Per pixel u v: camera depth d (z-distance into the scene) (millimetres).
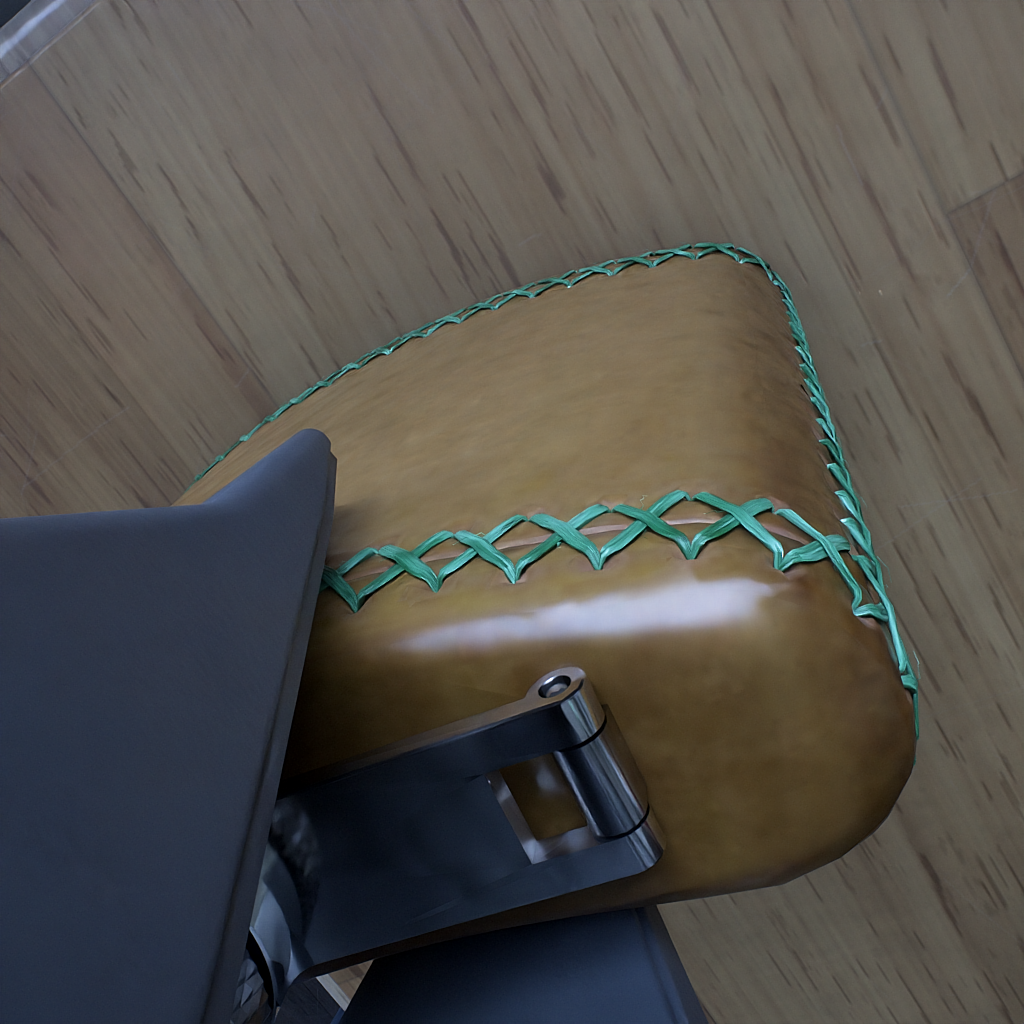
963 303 138
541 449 80
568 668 58
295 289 153
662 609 57
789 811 60
